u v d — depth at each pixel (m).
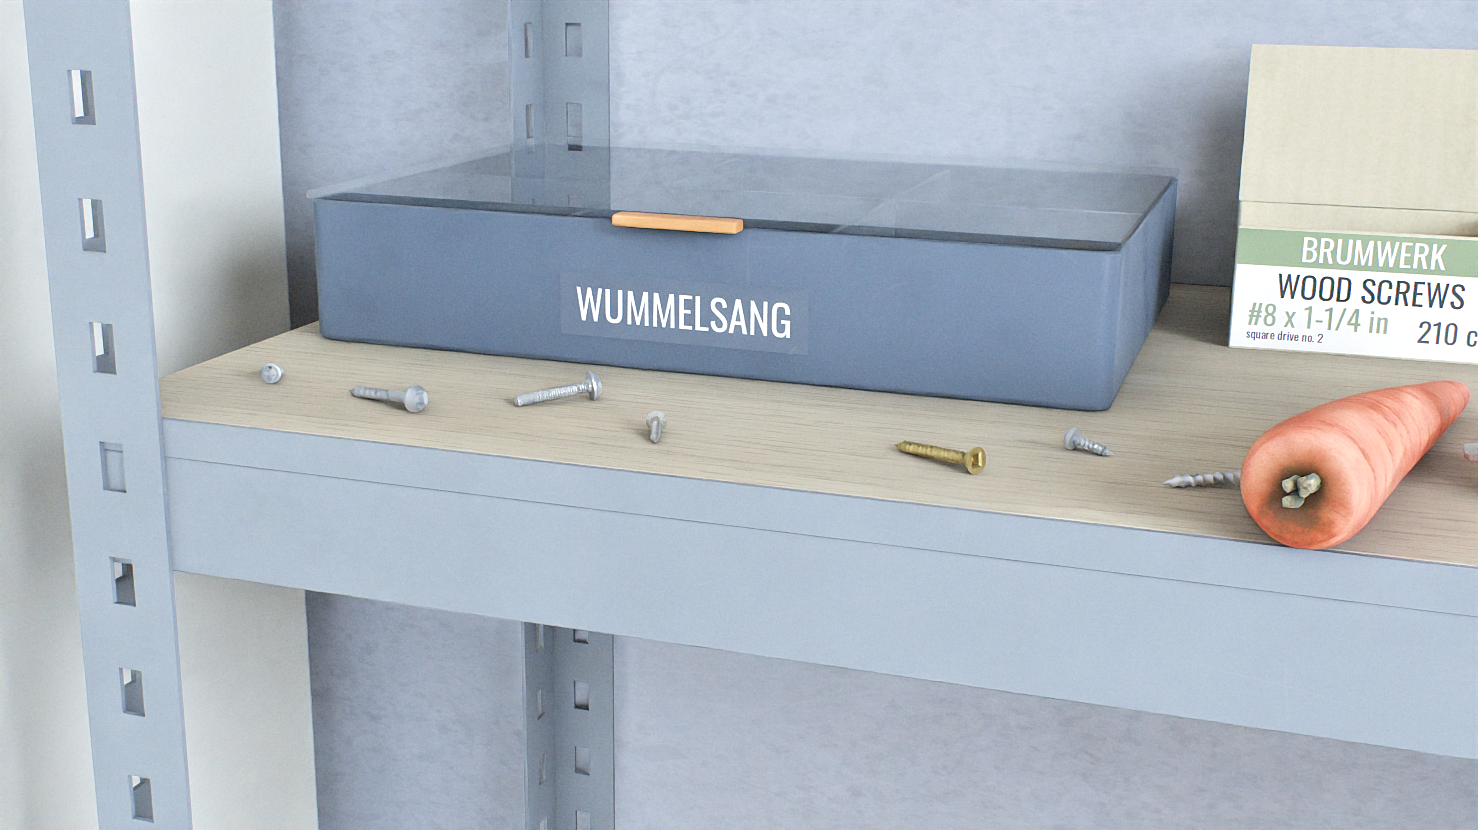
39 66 0.516
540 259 0.604
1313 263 0.633
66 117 0.517
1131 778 0.846
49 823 0.687
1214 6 0.748
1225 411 0.559
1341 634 0.434
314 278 0.927
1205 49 0.754
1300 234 0.631
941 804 0.882
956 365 0.565
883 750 0.886
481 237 0.609
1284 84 0.691
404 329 0.628
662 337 0.596
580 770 0.948
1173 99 0.763
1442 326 0.626
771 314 0.581
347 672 0.982
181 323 0.737
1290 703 0.443
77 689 0.695
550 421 0.538
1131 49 0.764
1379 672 0.434
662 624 0.496
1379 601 0.429
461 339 0.622
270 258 0.794
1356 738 0.439
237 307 0.774
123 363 0.532
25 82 0.636
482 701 0.958
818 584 0.477
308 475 0.523
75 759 0.698
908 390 0.573
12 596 0.655
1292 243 0.633
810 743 0.898
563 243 0.600
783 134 0.824
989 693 0.859
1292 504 0.419
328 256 0.631
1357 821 0.815
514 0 0.810
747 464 0.496
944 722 0.871
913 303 0.565
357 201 0.656
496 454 0.504
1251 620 0.441
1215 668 0.447
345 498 0.521
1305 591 0.435
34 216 0.647
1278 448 0.424
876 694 0.879
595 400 0.563
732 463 0.497
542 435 0.523
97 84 0.511
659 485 0.486
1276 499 0.427
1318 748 0.812
